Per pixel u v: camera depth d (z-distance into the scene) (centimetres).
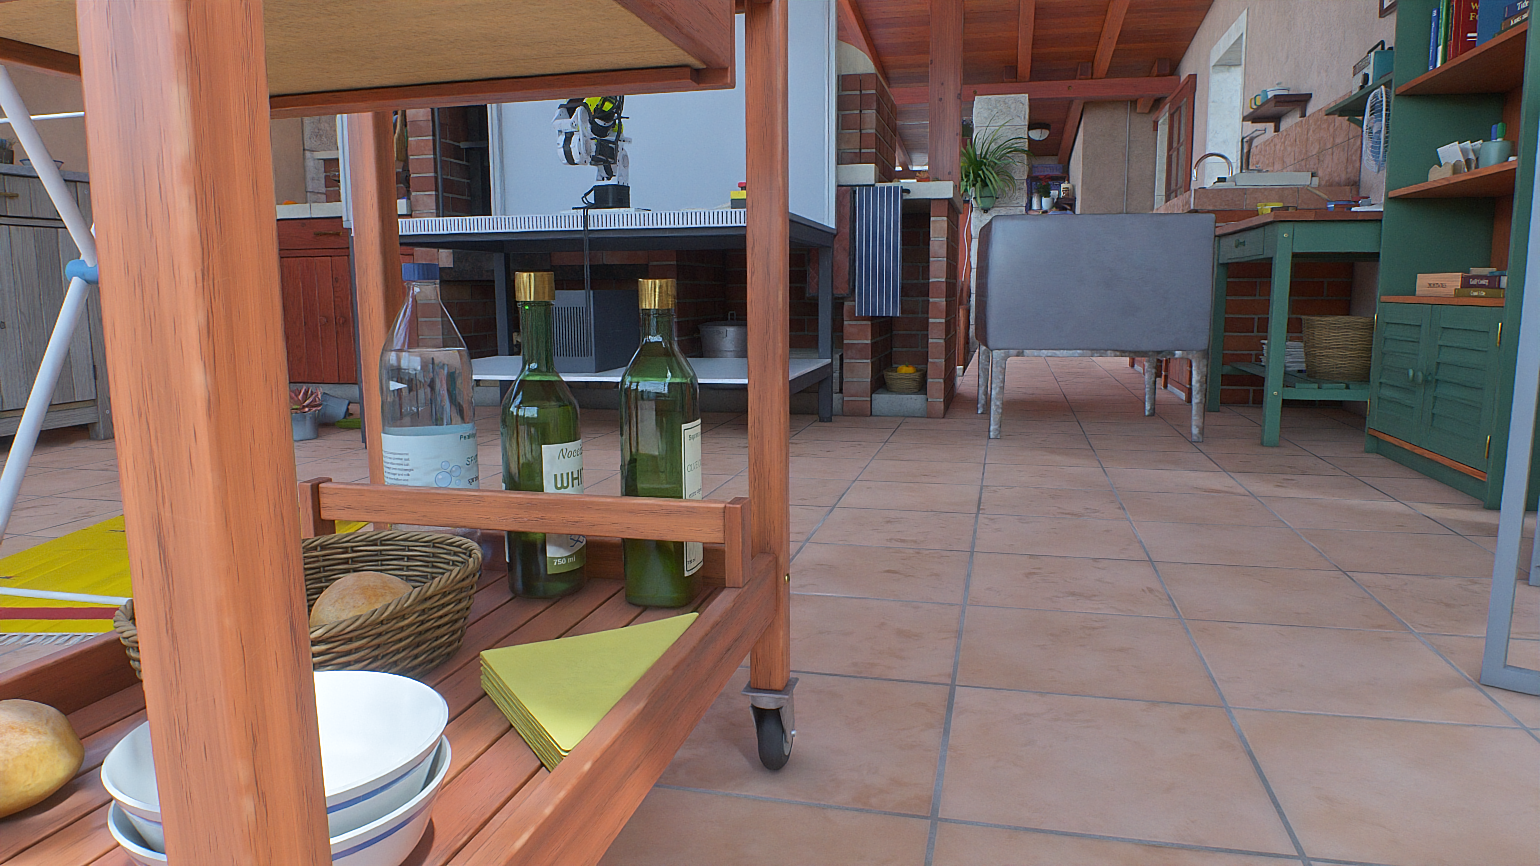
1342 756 100.2
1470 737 103.7
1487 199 269.4
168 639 26.2
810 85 348.4
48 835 50.9
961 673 124.0
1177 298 302.0
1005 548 183.8
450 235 286.1
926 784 96.0
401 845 43.6
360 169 96.6
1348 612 145.3
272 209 26.8
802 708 113.9
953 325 418.4
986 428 342.6
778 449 90.6
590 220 271.3
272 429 27.1
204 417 24.9
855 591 158.3
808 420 366.0
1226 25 628.7
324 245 422.2
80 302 85.3
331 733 51.5
